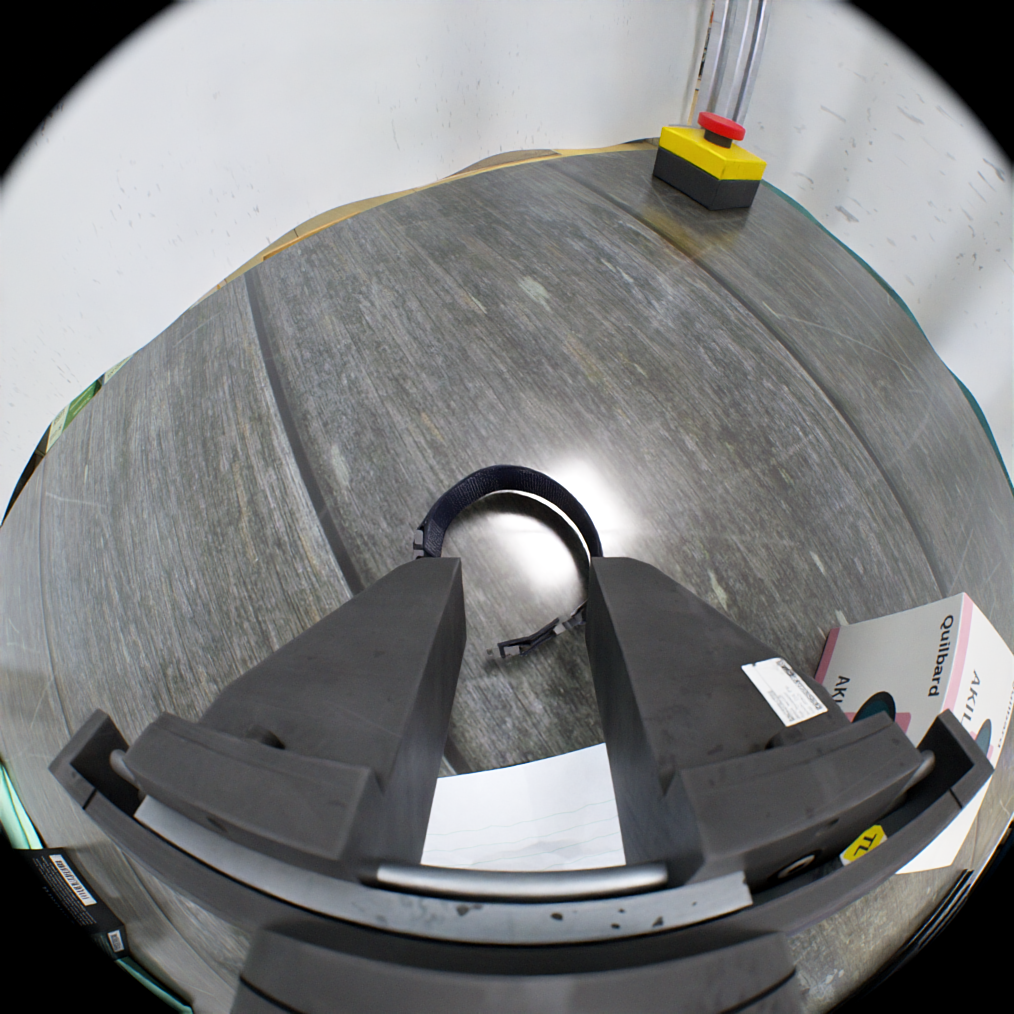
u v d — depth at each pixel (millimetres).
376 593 89
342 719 52
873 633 106
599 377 179
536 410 173
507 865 109
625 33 158
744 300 204
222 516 157
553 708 132
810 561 149
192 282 201
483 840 113
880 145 131
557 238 219
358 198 245
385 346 187
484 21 135
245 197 185
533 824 115
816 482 162
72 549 149
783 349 191
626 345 186
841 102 131
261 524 156
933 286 184
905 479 163
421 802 54
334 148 195
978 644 58
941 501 158
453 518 155
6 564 140
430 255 213
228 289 215
